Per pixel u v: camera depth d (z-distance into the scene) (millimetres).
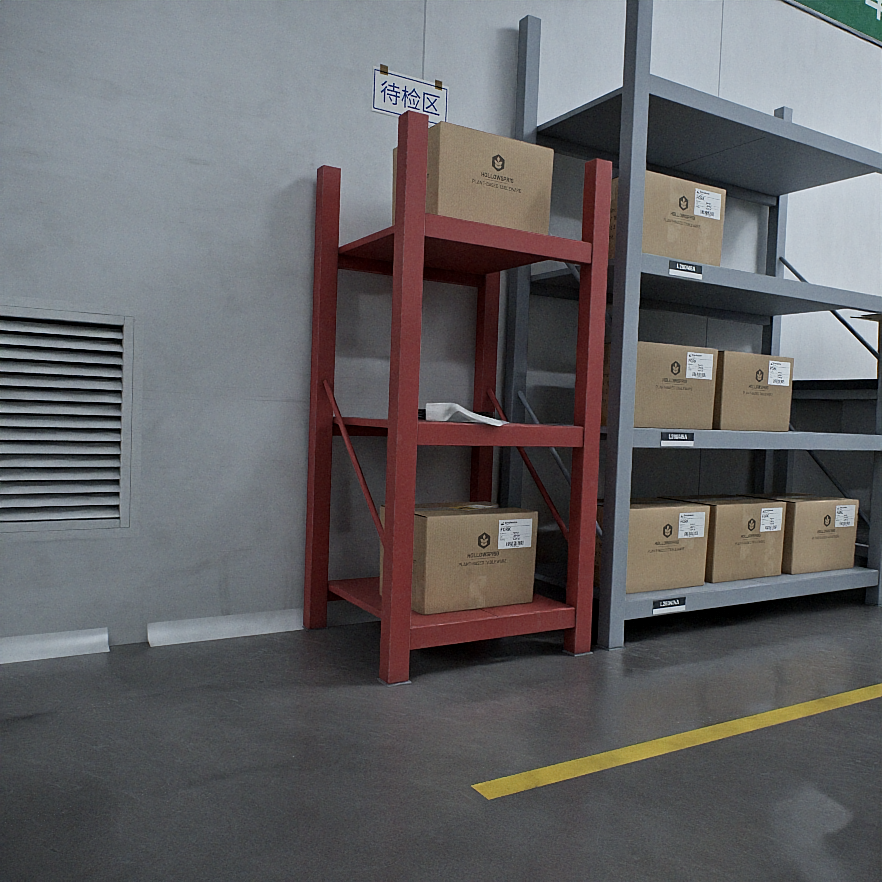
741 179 2741
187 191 1917
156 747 1339
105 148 1820
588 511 1934
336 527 2164
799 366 3141
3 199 1722
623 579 2005
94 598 1859
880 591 2592
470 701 1607
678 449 2820
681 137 2356
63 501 1824
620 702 1632
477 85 2316
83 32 1784
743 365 2290
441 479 2326
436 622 1746
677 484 2827
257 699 1574
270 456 2058
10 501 1772
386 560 1689
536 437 1846
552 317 2502
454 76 2276
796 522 2444
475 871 1011
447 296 2303
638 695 1677
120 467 1882
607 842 1092
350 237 2139
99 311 1830
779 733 1499
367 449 2199
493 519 1885
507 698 1631
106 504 1864
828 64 3133
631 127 1945
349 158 2125
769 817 1178
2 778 1210
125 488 1879
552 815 1160
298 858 1026
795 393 3006
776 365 2368
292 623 2096
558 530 2561
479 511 1921
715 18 2799
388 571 1680
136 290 1870
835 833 1138
